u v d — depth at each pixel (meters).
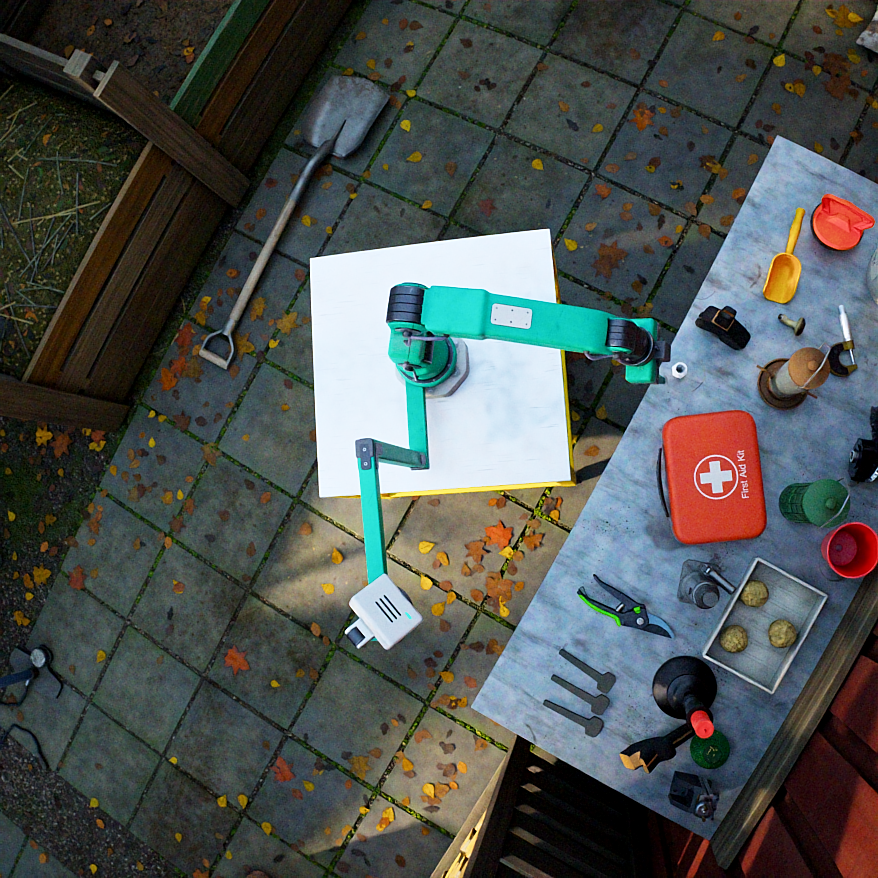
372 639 1.184
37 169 2.221
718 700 1.504
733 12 2.457
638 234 2.454
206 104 2.327
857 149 2.342
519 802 1.856
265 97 2.555
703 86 2.454
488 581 2.443
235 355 2.668
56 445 2.783
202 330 2.708
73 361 2.354
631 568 1.561
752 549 1.519
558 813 1.888
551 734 1.560
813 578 1.491
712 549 1.534
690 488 1.475
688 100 2.460
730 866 1.408
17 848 2.686
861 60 2.360
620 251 2.458
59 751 2.680
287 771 2.510
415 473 1.793
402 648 2.478
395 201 2.616
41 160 2.227
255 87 2.477
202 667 2.599
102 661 2.675
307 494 2.581
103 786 2.634
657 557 1.553
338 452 1.831
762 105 2.412
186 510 2.660
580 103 2.527
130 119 2.013
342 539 2.547
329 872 2.453
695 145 2.444
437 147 2.607
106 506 2.722
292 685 2.535
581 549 1.583
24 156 2.239
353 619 2.516
